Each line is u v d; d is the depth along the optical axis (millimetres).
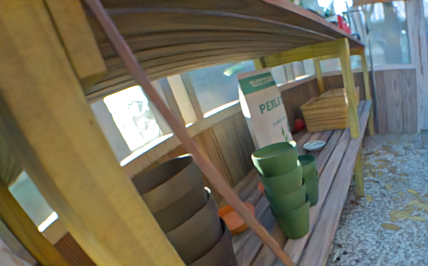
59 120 73
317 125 1163
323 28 453
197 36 258
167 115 88
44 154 70
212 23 223
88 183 95
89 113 86
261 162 420
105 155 101
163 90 531
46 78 60
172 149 602
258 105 677
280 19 296
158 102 83
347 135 1050
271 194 478
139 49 206
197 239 338
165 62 339
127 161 490
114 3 88
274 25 330
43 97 62
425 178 1228
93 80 87
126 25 128
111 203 109
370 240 966
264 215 668
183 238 318
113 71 236
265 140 759
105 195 105
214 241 372
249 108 676
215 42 337
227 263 405
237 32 313
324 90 1749
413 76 1476
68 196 86
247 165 983
